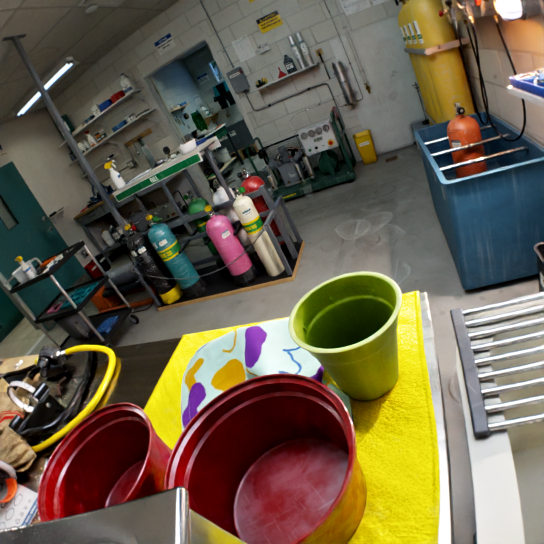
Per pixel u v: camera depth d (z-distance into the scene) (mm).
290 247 2533
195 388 475
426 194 2599
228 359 487
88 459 377
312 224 3040
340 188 3472
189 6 3256
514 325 350
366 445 321
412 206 2540
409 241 2185
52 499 307
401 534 234
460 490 911
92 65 3854
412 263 1988
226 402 328
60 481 333
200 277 2794
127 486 388
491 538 204
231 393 330
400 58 3159
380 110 3542
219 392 458
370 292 376
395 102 3448
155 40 3555
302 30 3219
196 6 3245
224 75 3672
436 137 2005
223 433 328
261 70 3570
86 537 93
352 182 3472
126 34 3454
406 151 3587
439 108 2227
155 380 568
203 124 6877
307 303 383
